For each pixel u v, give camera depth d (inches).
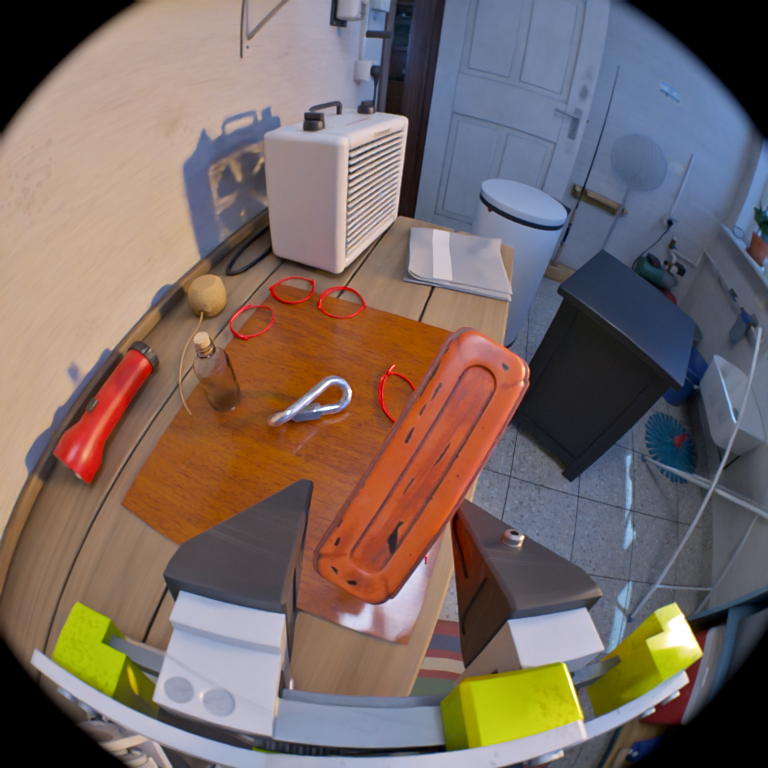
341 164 15.25
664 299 36.87
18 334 9.16
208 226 20.09
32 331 9.98
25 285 8.84
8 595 7.11
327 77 23.73
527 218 42.81
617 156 53.94
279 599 2.33
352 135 14.81
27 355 9.97
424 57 50.26
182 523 11.88
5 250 7.04
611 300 34.11
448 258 23.23
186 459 13.51
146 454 13.42
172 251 17.86
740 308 42.40
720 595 29.91
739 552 30.28
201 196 18.18
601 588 38.73
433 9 39.62
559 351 40.30
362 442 14.81
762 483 30.55
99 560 10.17
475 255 23.66
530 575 2.95
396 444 4.05
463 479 3.97
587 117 45.99
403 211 82.06
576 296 33.42
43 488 11.27
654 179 51.60
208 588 2.25
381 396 16.15
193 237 19.16
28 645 5.99
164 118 12.20
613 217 65.29
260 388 15.98
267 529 3.26
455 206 74.34
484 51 44.03
